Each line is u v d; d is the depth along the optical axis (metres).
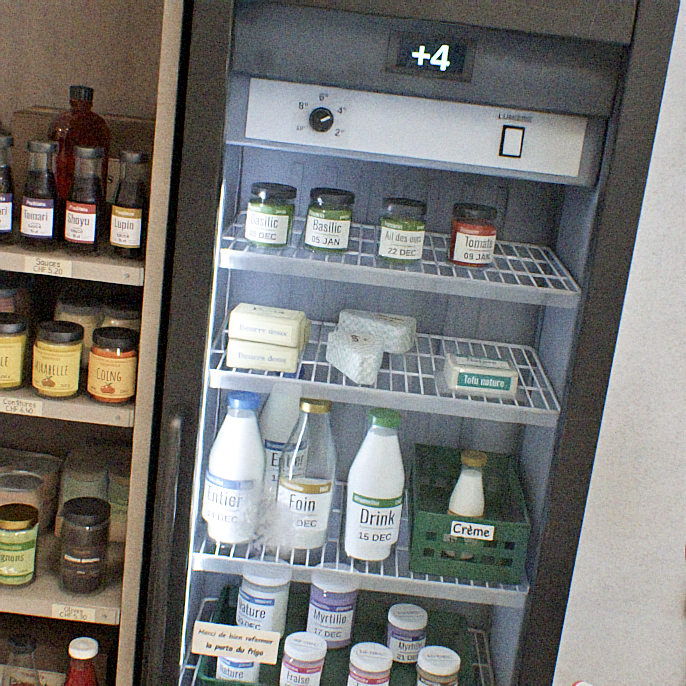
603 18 1.372
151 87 1.835
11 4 1.806
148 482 1.597
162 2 1.799
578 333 1.485
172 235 1.577
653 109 1.398
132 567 1.629
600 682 2.142
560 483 1.532
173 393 1.513
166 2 1.421
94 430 1.994
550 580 1.571
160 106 1.455
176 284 1.474
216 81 1.404
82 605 1.651
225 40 1.390
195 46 1.393
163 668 1.624
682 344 1.963
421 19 1.379
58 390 1.563
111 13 1.806
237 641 1.619
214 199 1.443
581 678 2.141
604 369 1.488
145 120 1.759
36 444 2.004
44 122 1.665
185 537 1.569
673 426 2.003
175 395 1.514
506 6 1.372
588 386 1.495
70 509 1.649
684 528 2.054
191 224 1.452
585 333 1.476
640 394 1.989
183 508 1.557
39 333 1.554
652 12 1.368
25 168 1.683
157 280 1.516
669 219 1.906
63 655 1.849
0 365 1.565
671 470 2.025
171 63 1.440
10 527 1.642
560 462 1.524
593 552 2.072
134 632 1.657
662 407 1.994
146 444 1.579
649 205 1.901
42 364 1.556
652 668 2.131
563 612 1.583
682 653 2.121
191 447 1.533
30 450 2.008
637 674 2.135
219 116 1.415
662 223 1.909
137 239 1.531
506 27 1.378
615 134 1.410
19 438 2.002
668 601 2.093
